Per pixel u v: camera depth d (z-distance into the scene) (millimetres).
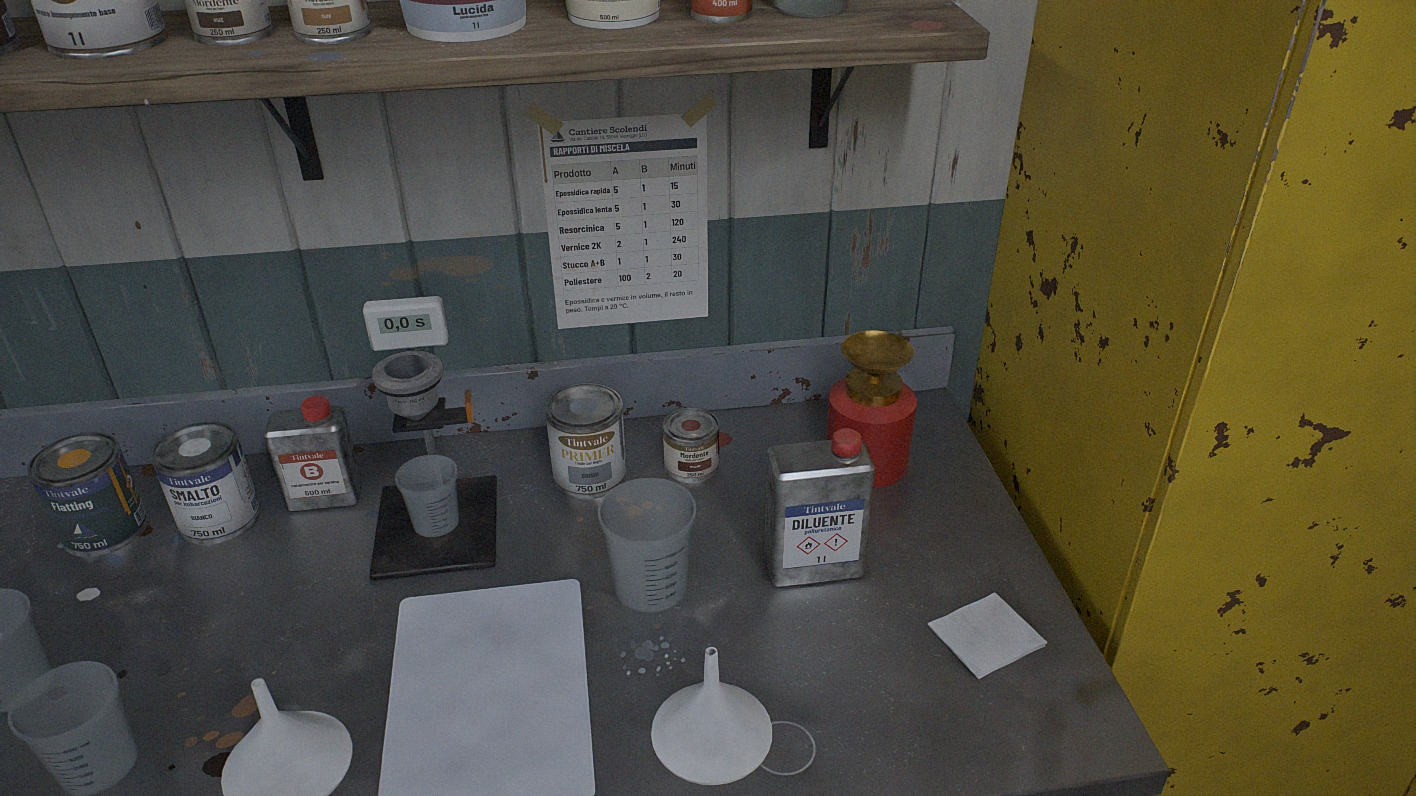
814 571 1268
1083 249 1258
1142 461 1169
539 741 1095
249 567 1309
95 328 1367
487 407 1507
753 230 1435
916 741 1100
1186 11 1013
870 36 1084
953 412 1568
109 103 1004
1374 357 1063
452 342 1461
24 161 1236
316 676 1171
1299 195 937
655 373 1519
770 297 1500
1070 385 1324
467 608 1246
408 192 1329
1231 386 1055
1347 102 891
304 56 1035
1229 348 1026
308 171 1288
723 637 1215
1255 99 925
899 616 1241
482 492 1408
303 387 1450
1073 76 1243
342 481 1372
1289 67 882
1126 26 1120
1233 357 1033
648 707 1136
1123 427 1203
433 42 1071
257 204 1307
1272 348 1035
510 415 1521
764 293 1495
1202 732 1399
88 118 1219
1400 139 920
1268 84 906
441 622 1228
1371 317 1032
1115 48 1146
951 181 1440
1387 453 1147
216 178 1281
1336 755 1485
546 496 1416
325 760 1058
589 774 1063
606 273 1437
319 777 1048
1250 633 1292
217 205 1300
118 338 1380
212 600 1264
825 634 1219
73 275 1322
